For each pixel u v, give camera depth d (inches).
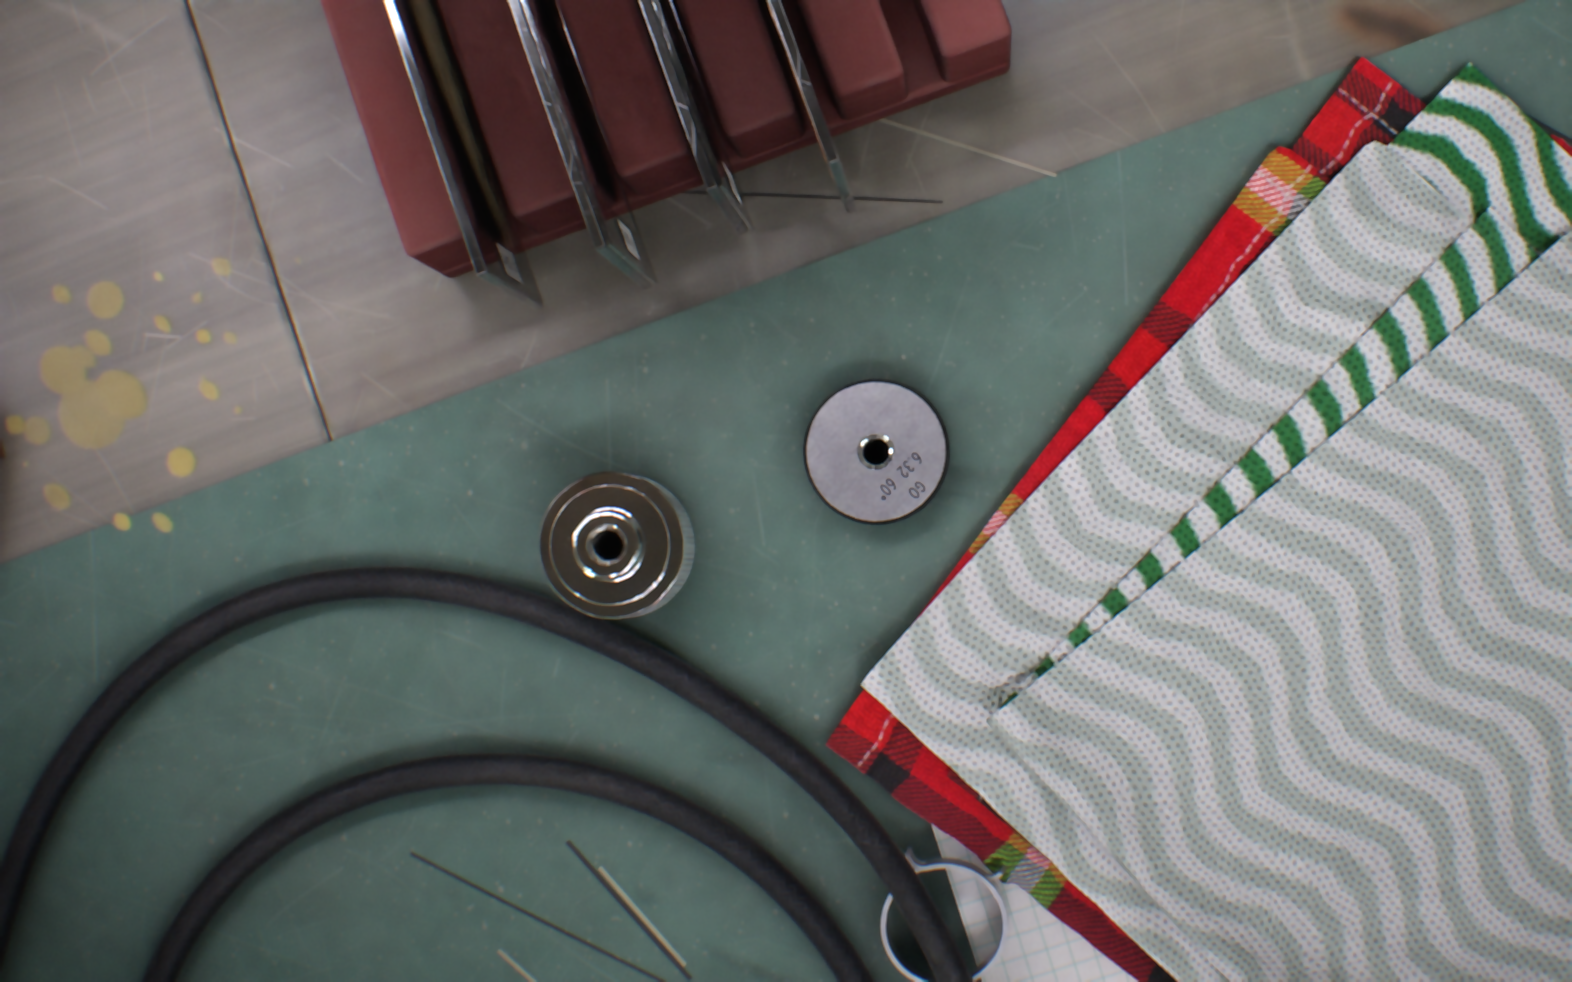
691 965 23.41
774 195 24.12
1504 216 23.80
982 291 24.01
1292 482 23.38
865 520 23.42
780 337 23.99
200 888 23.28
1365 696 23.16
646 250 24.11
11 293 24.15
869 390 23.53
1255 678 23.20
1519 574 23.26
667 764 23.60
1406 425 23.42
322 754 23.65
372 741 23.66
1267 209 23.90
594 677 23.69
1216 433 23.56
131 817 23.61
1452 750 23.10
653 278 23.29
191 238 24.18
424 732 23.66
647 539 22.82
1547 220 23.81
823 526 23.81
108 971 23.46
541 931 23.46
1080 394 23.90
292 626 23.78
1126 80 24.21
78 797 23.64
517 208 22.38
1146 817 22.94
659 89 22.47
